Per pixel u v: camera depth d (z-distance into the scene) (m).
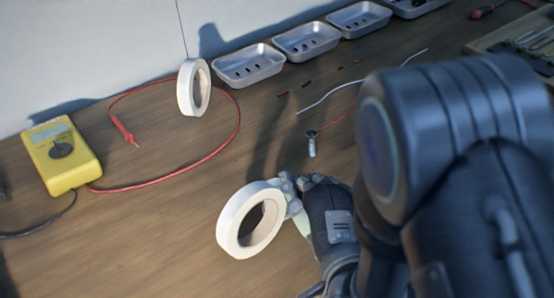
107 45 1.067
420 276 0.259
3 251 0.800
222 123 1.017
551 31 1.175
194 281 0.733
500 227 0.231
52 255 0.787
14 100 1.011
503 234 0.228
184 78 0.967
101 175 0.913
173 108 1.068
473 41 1.162
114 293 0.727
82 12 1.006
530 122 0.261
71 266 0.769
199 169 0.916
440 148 0.254
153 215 0.837
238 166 0.915
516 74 0.272
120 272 0.754
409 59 1.156
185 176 0.904
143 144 0.982
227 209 0.697
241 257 0.738
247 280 0.728
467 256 0.238
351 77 1.116
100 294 0.727
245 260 0.755
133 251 0.782
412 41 1.217
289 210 0.646
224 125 1.012
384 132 0.272
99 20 1.033
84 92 1.088
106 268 0.761
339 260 0.571
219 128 1.005
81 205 0.866
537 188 0.246
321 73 1.137
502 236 0.228
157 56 1.147
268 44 1.254
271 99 1.071
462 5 1.343
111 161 0.949
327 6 1.373
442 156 0.254
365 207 0.357
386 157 0.274
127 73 1.124
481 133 0.257
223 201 0.850
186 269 0.750
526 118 0.261
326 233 0.608
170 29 1.133
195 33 1.175
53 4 0.967
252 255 0.757
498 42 1.140
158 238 0.799
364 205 0.357
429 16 1.309
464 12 1.313
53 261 0.778
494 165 0.248
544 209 0.241
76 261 0.775
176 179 0.900
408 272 0.433
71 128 0.968
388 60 1.159
